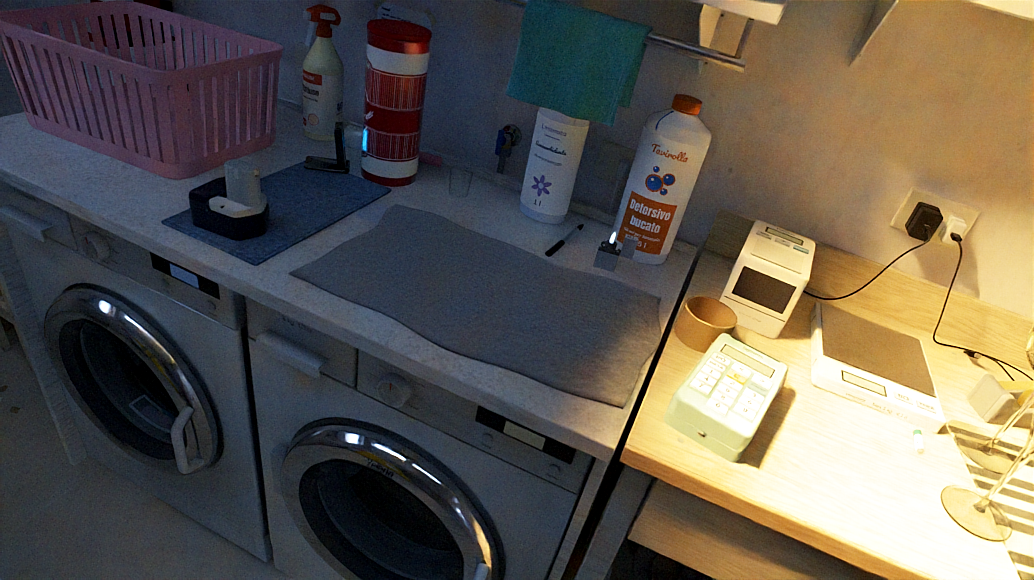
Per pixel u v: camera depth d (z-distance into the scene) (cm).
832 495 70.8
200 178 102.4
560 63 90.4
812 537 66.6
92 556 132.7
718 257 117.2
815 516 67.5
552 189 109.7
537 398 74.6
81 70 93.5
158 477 139.4
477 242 102.1
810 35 96.2
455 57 121.6
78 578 128.2
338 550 114.9
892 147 99.2
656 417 76.1
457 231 103.8
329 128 123.8
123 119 96.1
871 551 64.9
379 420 95.0
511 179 122.8
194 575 134.4
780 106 103.0
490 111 124.4
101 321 105.8
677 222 104.6
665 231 104.7
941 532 69.1
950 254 103.5
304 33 132.3
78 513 140.0
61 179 93.5
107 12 114.5
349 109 137.4
